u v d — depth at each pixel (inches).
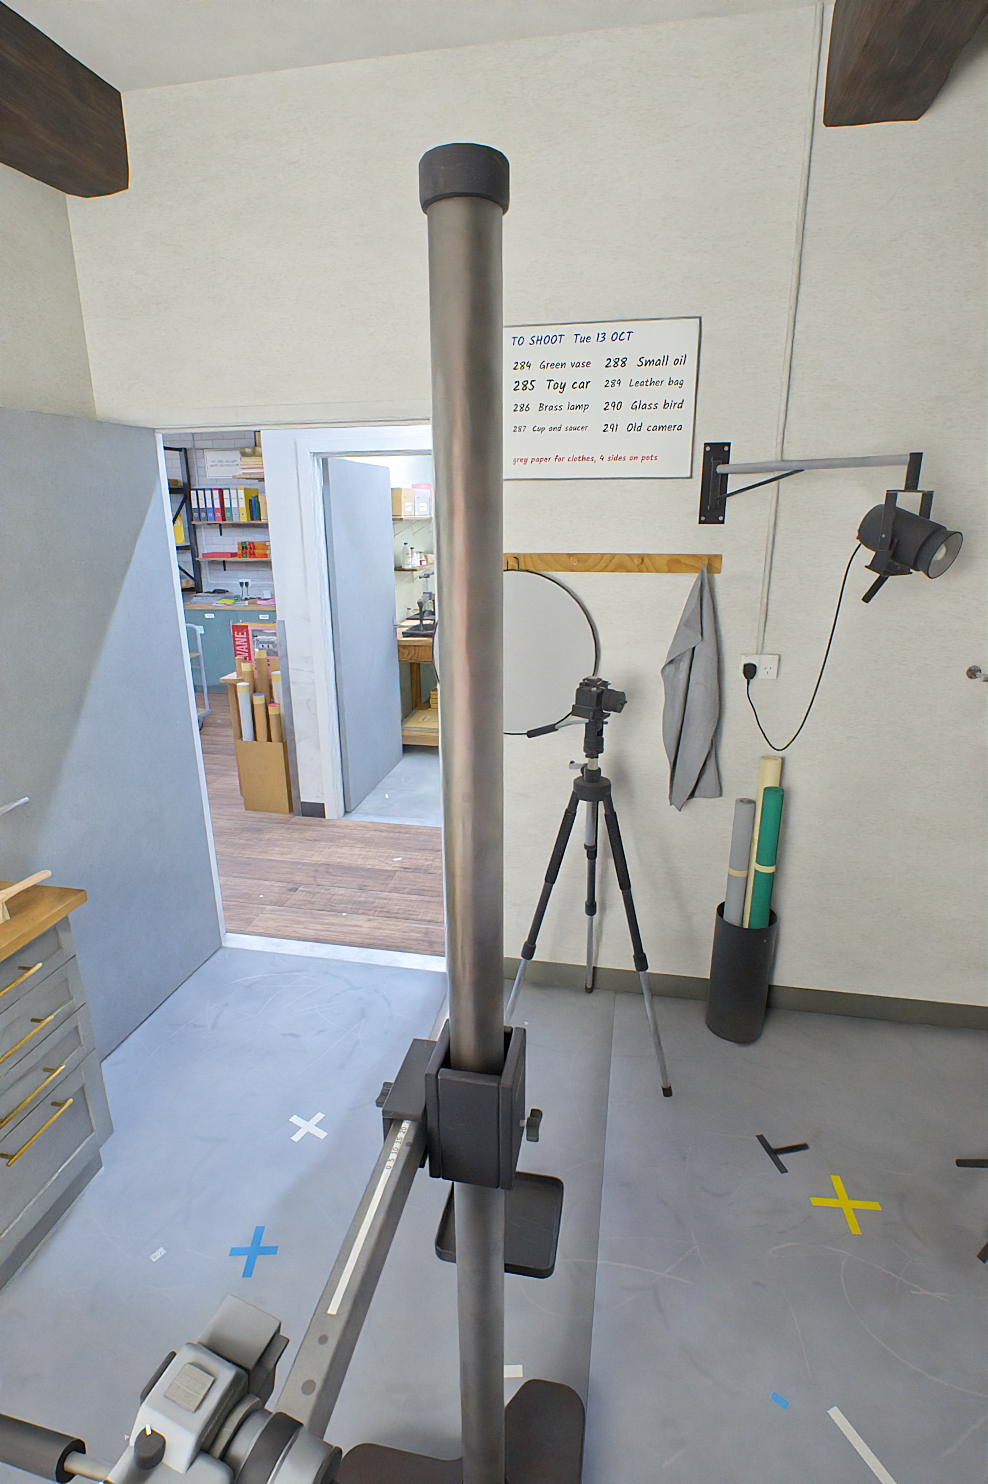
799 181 79.14
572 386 89.18
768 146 78.73
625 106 80.10
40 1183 70.39
